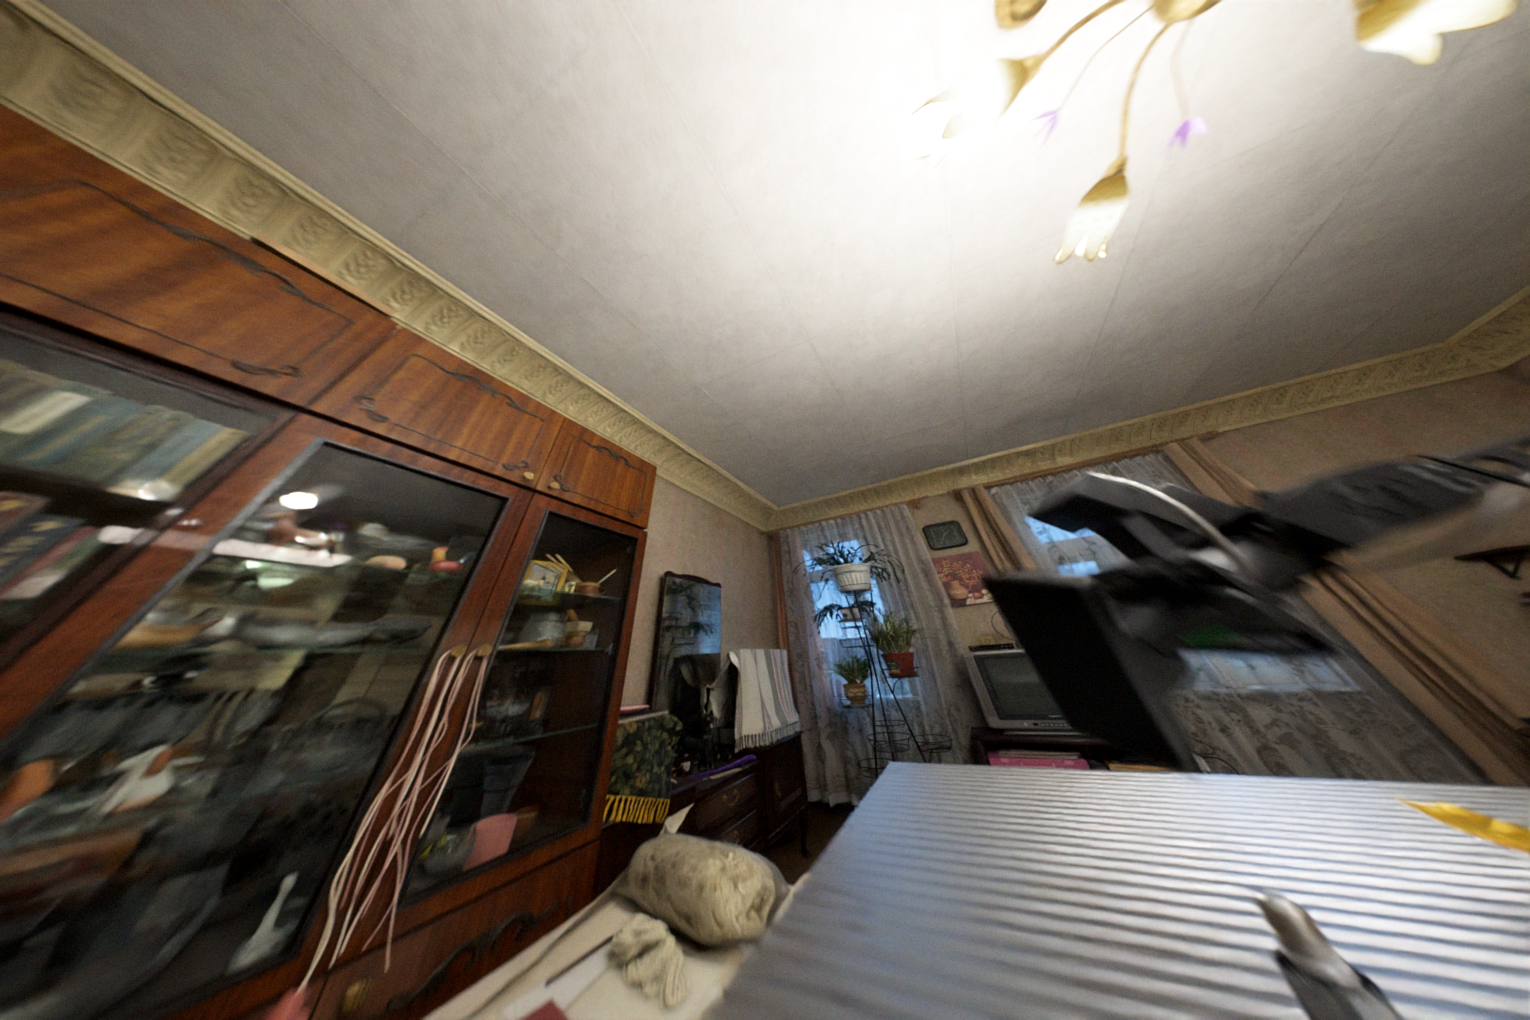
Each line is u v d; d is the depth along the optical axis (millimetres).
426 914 628
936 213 1167
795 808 1734
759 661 2074
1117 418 2325
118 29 752
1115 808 593
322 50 793
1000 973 307
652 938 637
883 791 732
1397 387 2038
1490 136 1071
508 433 1110
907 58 858
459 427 990
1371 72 930
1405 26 499
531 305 1367
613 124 930
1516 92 984
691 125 940
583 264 1242
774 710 1947
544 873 787
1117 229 1248
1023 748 1693
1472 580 1606
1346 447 2022
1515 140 1084
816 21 800
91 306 569
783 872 1601
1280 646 215
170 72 808
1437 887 370
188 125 869
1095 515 295
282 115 878
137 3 726
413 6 749
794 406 2010
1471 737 1334
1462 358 1931
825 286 1372
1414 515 230
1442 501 232
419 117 896
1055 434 2456
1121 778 717
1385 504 238
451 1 747
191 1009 445
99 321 571
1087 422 2345
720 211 1123
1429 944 306
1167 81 922
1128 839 496
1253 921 343
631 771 1098
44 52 757
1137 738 230
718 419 2073
